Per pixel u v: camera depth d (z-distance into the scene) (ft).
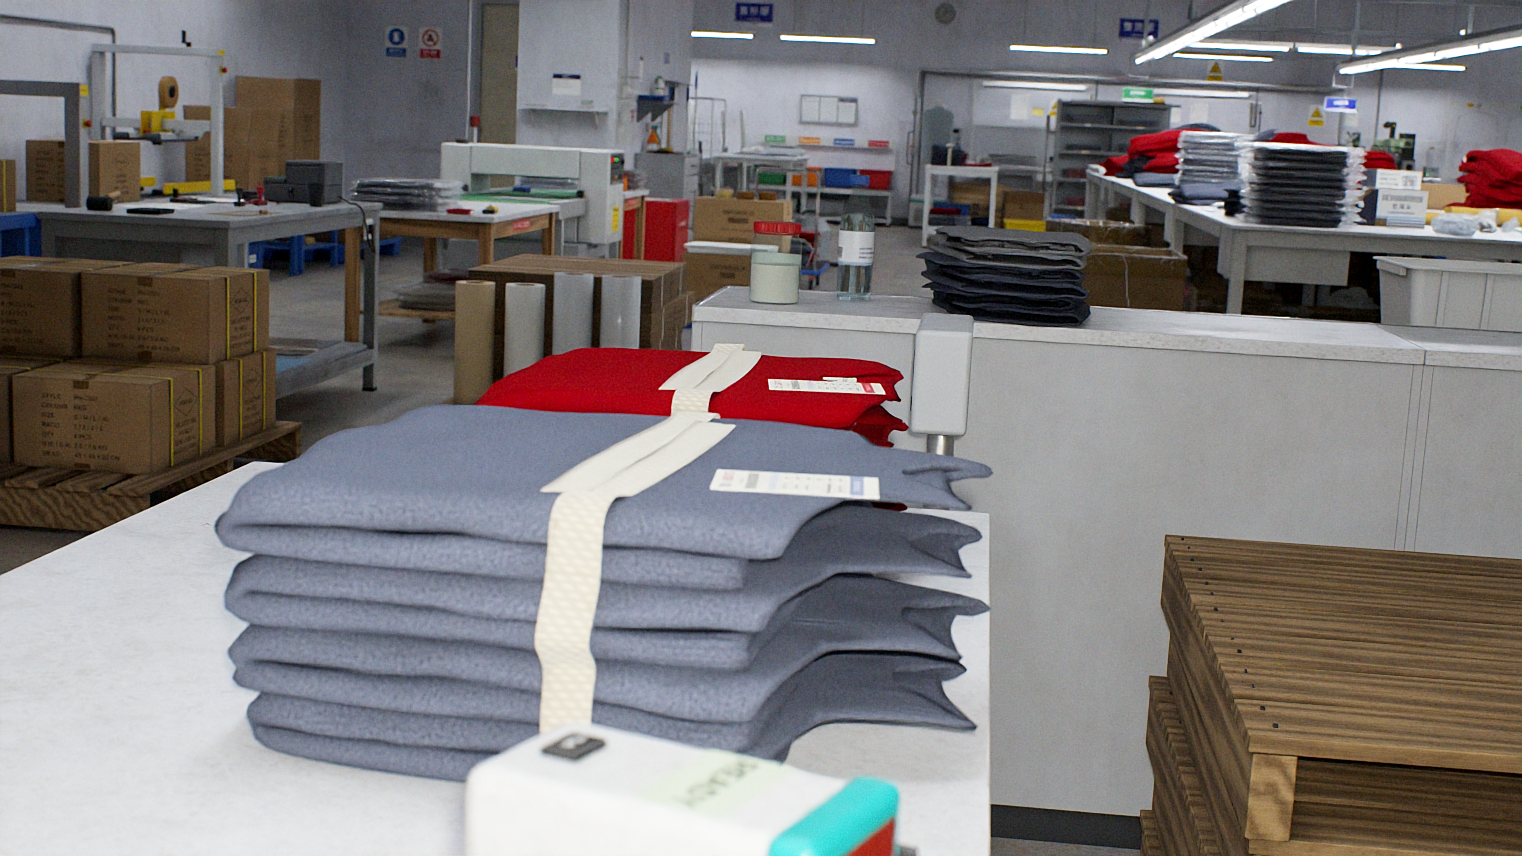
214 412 18.321
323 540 3.384
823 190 74.220
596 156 35.793
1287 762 6.388
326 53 49.992
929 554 3.731
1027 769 10.272
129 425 16.936
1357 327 10.677
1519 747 6.375
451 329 33.197
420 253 50.035
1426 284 11.444
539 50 44.058
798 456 3.957
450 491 3.434
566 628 3.280
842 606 3.832
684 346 32.304
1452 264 12.274
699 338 10.128
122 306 18.296
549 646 3.283
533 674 3.372
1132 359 9.851
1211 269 43.224
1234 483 9.885
